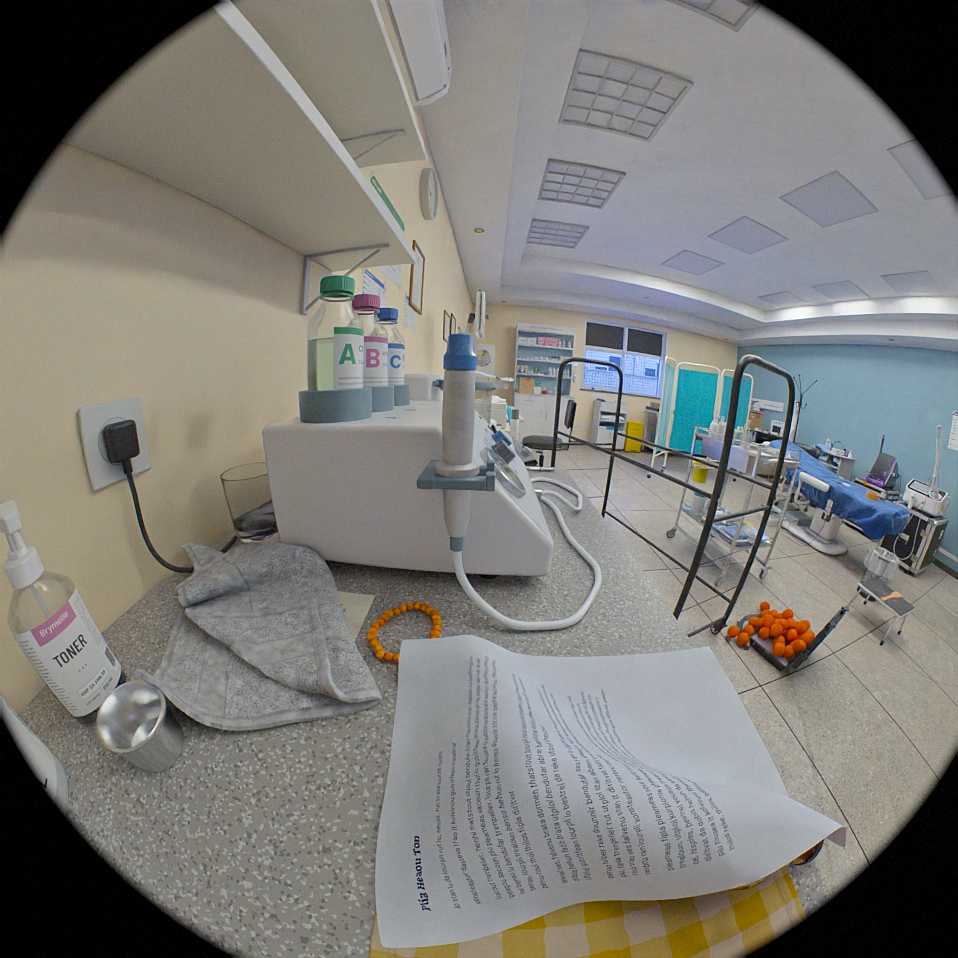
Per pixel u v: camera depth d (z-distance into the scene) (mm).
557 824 77
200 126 92
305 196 280
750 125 662
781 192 1071
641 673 203
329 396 274
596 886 56
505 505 292
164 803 52
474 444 336
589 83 778
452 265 2436
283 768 112
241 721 127
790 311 3027
